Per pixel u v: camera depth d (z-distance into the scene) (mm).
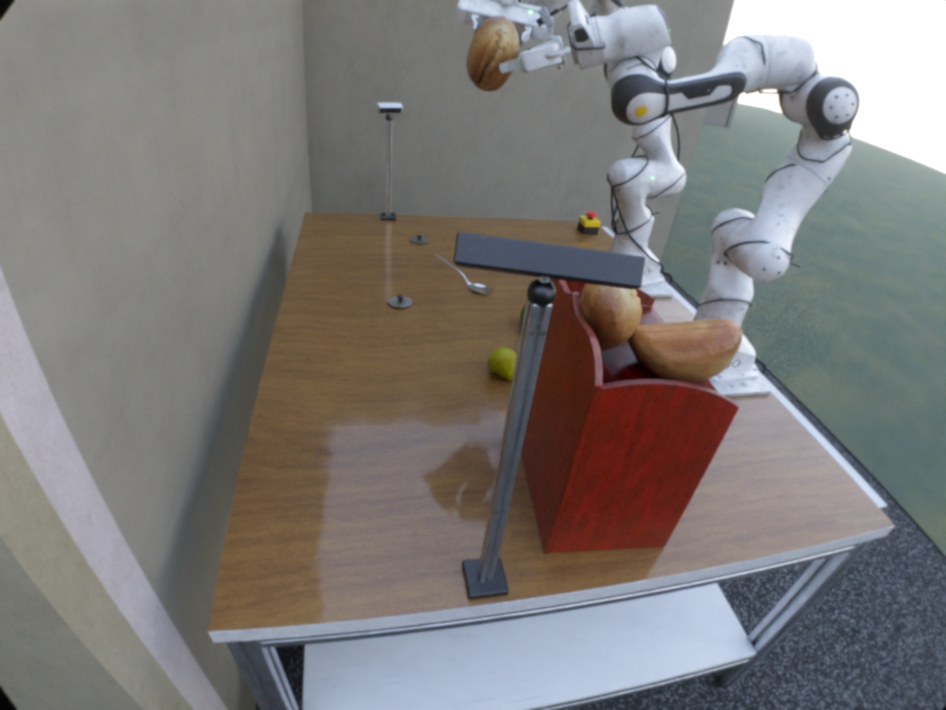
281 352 1160
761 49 867
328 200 3071
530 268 440
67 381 490
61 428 474
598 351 609
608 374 703
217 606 658
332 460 906
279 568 720
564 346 719
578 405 654
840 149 933
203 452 942
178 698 703
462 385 1129
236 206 1233
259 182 1512
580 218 2059
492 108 2948
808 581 1052
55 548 444
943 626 1482
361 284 1478
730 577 861
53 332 466
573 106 3029
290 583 703
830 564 989
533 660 1145
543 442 814
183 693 726
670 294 1624
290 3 2021
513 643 1175
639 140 1464
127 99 615
